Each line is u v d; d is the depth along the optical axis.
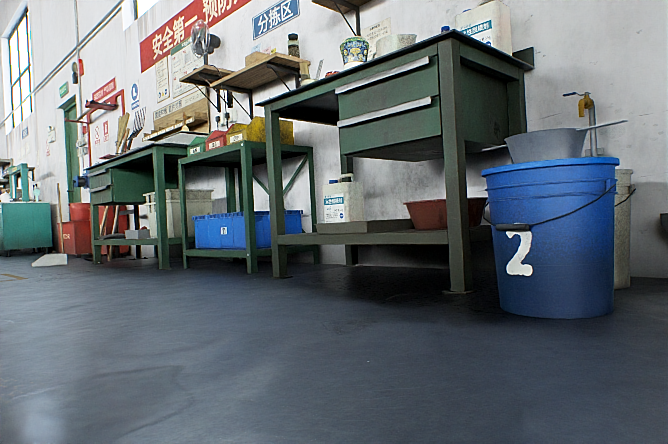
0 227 6.452
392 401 0.636
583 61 1.714
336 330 1.066
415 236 1.578
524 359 0.785
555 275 1.057
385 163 2.401
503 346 0.868
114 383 0.776
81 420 0.629
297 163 2.905
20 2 8.072
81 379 0.807
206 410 0.640
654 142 1.567
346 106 1.787
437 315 1.167
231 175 3.311
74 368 0.876
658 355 0.769
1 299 1.928
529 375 0.708
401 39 2.051
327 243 1.892
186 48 3.863
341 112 1.807
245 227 2.438
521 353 0.819
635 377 0.676
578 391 0.636
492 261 2.000
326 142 2.710
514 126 1.817
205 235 2.834
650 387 0.637
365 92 1.715
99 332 1.182
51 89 6.869
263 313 1.317
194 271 2.713
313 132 2.787
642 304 1.166
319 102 2.173
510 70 1.745
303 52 2.825
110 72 5.135
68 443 0.562
